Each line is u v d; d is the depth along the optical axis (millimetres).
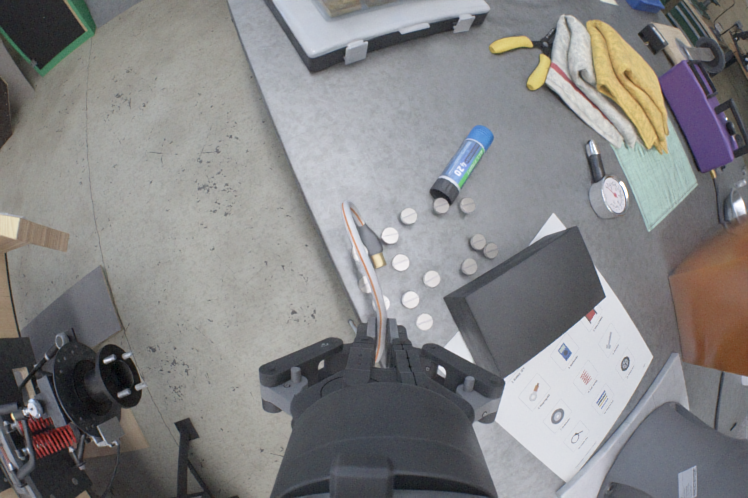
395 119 340
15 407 287
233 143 1199
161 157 1154
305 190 317
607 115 361
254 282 1138
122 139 1140
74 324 973
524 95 369
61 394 379
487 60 370
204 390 1054
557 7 419
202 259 1124
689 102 368
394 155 333
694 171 415
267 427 1065
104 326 999
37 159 1052
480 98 358
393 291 314
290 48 339
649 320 350
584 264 278
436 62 359
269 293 1139
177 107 1191
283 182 1201
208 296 1109
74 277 1028
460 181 312
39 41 845
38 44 856
